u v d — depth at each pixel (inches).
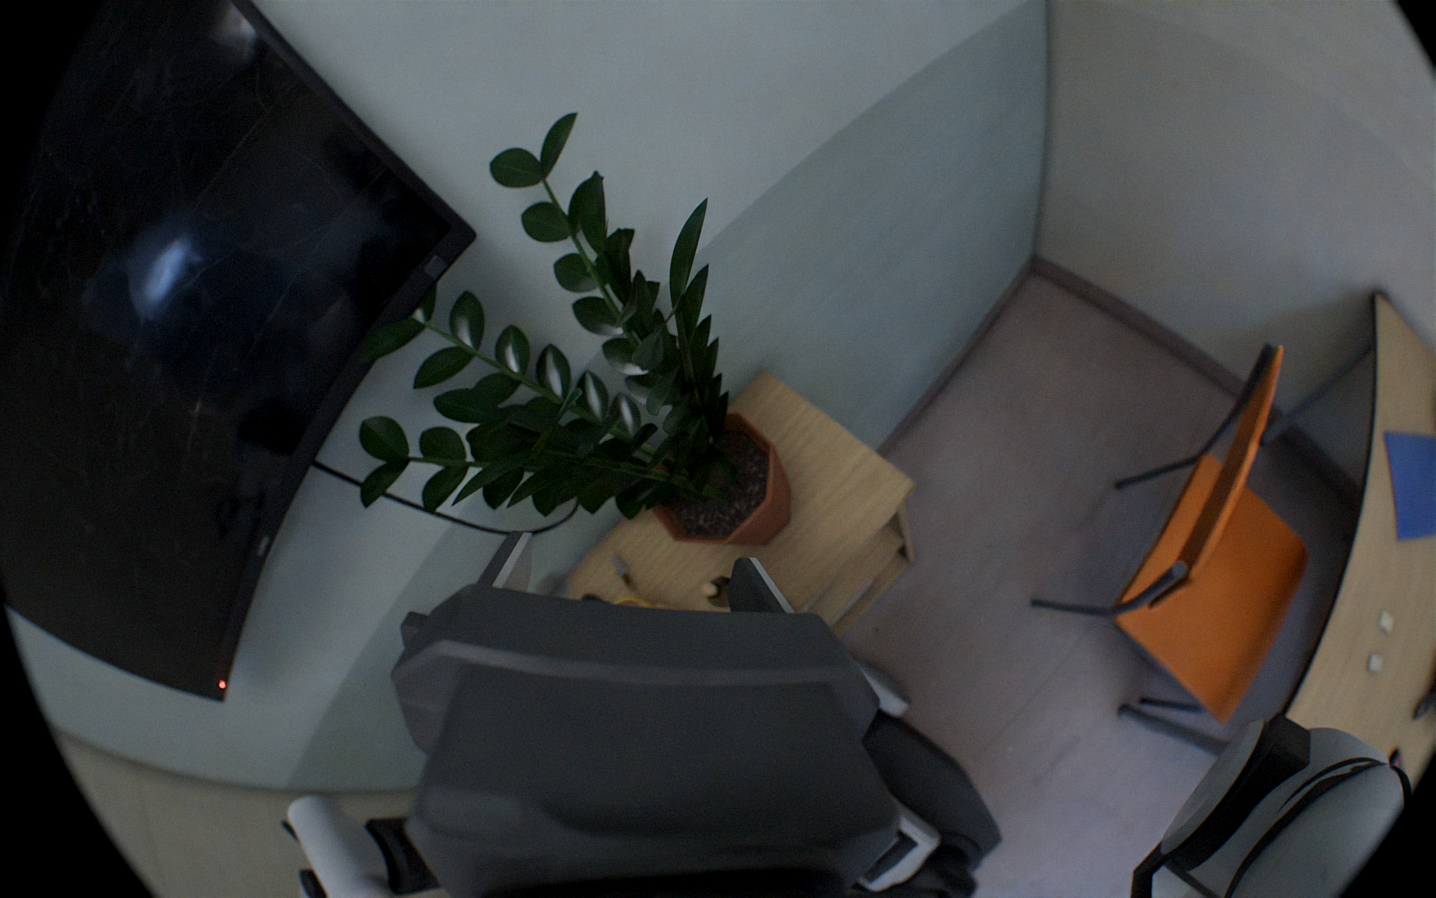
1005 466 49.37
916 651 44.16
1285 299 24.02
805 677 3.49
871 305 33.58
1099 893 19.80
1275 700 20.22
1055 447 47.65
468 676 2.58
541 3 9.90
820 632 4.11
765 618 4.21
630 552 26.52
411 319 11.06
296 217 7.13
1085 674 35.14
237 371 7.45
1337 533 22.70
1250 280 27.43
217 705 10.46
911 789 32.22
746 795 2.22
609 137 14.62
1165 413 42.60
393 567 17.73
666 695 3.02
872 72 20.17
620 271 11.12
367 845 6.98
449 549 19.81
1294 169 15.45
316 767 18.28
